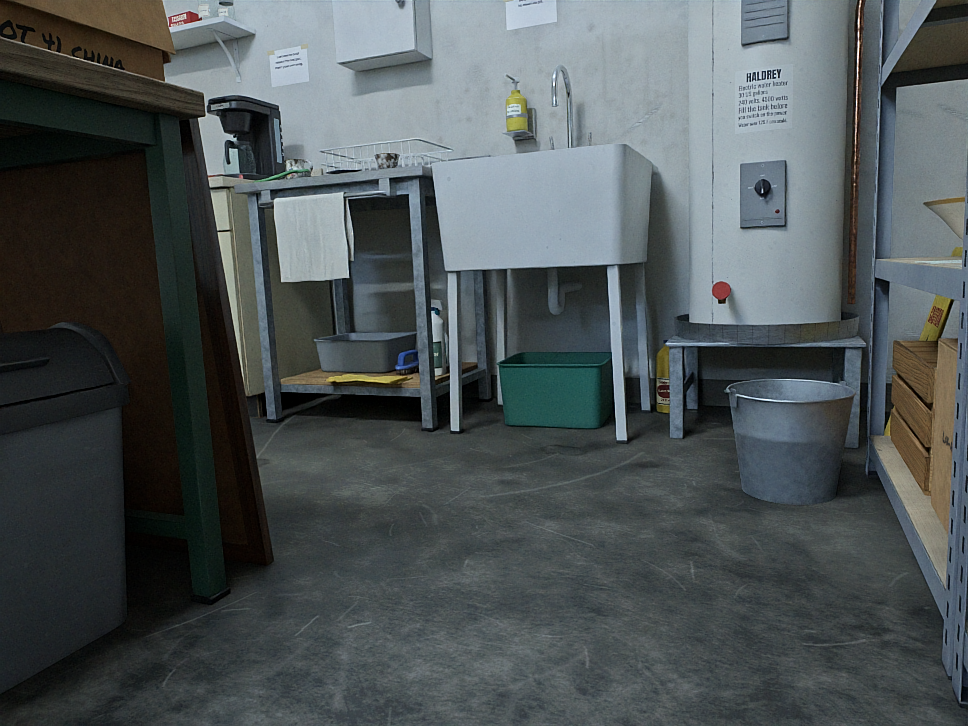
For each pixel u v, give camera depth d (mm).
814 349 2443
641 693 912
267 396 2633
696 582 1212
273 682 972
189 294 1156
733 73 1977
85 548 1077
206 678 989
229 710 914
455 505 1650
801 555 1300
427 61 2822
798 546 1340
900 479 1395
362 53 2760
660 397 2514
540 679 952
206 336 1270
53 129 955
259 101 2784
